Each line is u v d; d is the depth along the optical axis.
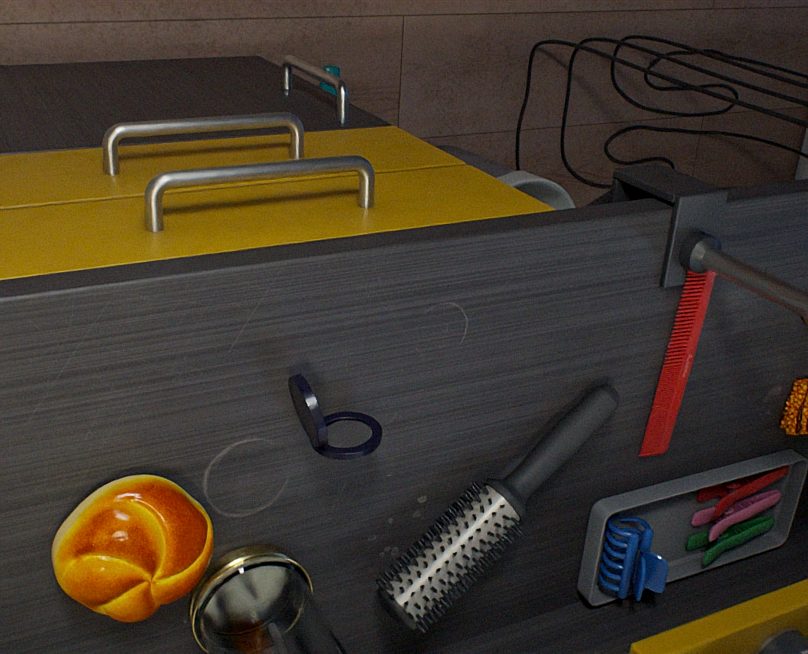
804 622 0.749
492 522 0.718
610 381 0.780
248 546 0.680
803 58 1.888
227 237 0.641
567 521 0.829
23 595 0.617
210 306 0.591
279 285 0.607
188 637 0.693
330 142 0.880
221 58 1.251
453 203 0.729
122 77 1.112
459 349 0.695
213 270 0.584
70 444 0.587
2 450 0.569
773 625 0.729
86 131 0.880
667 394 0.809
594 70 1.676
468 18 1.526
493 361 0.714
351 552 0.730
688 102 1.802
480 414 0.731
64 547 0.583
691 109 1.813
